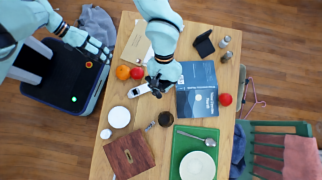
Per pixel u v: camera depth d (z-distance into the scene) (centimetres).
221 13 180.8
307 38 183.0
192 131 87.4
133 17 95.4
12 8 35.5
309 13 187.8
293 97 171.7
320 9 188.9
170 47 51.1
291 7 187.8
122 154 72.4
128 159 72.3
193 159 84.6
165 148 86.0
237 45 96.3
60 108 132.4
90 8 169.1
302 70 176.8
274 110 168.5
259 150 122.6
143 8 44.2
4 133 151.3
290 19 185.3
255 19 182.3
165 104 89.3
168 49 51.3
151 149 85.6
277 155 102.8
